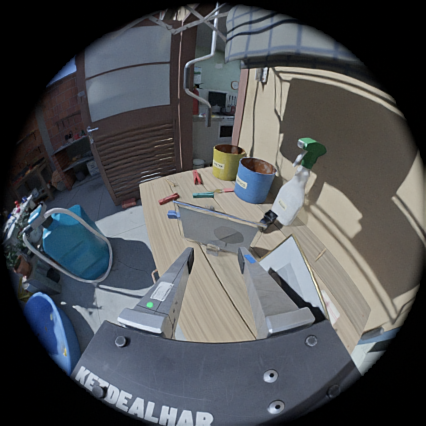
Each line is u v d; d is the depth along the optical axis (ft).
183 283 0.366
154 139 3.937
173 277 0.343
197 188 1.628
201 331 0.662
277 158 1.444
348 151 0.693
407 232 0.322
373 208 0.624
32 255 1.412
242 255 0.475
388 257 0.504
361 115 0.436
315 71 0.523
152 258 3.617
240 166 1.345
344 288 0.819
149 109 3.074
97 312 2.208
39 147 2.994
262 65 0.588
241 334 0.657
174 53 1.929
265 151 1.564
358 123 0.497
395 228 0.438
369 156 0.534
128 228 4.237
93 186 5.904
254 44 0.381
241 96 1.426
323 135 0.841
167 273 0.359
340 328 0.573
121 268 3.243
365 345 1.304
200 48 4.401
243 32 0.337
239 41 0.414
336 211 0.987
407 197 0.297
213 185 1.695
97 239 2.727
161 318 0.198
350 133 0.605
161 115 3.404
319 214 1.180
